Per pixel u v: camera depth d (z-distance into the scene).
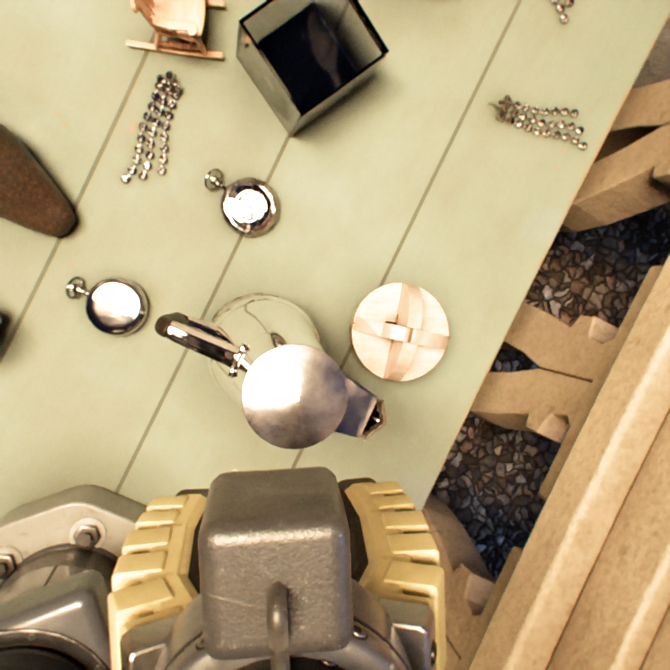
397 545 0.174
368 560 0.171
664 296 0.489
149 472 0.595
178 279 0.586
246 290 0.595
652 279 0.587
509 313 0.632
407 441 0.627
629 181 0.718
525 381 0.714
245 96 0.583
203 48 0.554
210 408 0.598
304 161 0.594
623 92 0.630
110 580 0.516
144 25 0.567
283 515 0.109
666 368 0.470
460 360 0.628
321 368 0.329
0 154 0.502
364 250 0.607
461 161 0.614
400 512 0.193
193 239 0.585
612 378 0.500
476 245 0.622
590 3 0.620
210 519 0.109
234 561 0.106
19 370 0.573
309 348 0.329
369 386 0.618
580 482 0.481
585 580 0.473
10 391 0.574
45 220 0.539
